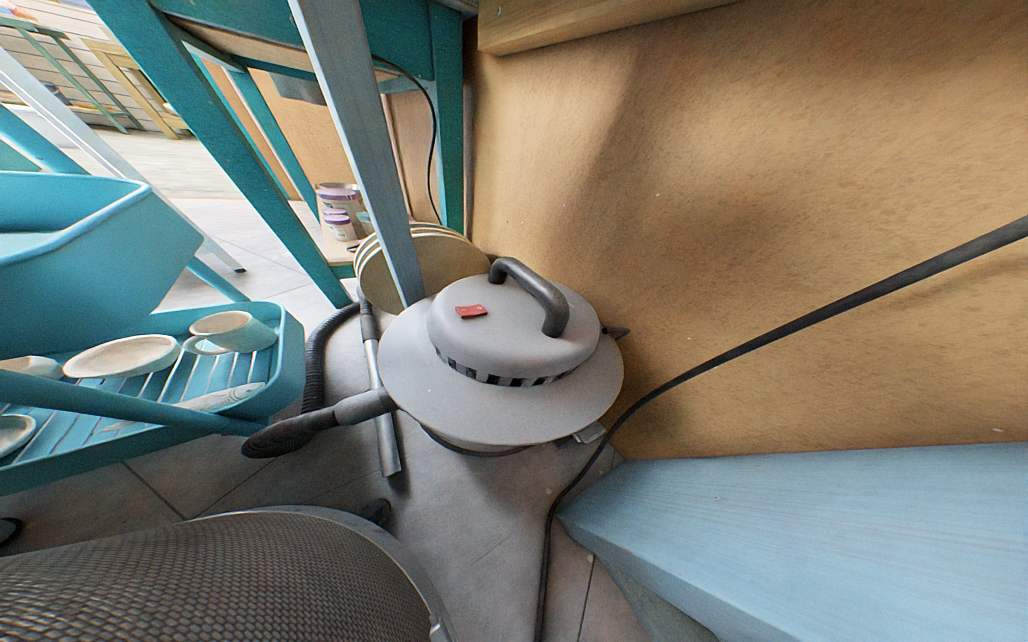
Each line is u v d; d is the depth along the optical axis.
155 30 0.279
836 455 0.204
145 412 0.236
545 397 0.228
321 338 0.616
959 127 0.125
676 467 0.337
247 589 0.128
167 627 0.096
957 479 0.138
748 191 0.199
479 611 0.312
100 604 0.096
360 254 0.536
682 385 0.318
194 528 0.182
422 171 0.896
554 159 0.355
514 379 0.227
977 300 0.138
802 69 0.157
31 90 0.424
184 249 0.287
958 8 0.116
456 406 0.214
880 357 0.174
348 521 0.262
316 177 1.351
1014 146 0.117
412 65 0.395
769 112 0.174
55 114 0.451
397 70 0.377
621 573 0.288
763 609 0.125
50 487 0.347
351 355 0.610
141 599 0.103
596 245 0.350
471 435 0.205
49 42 2.091
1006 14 0.109
